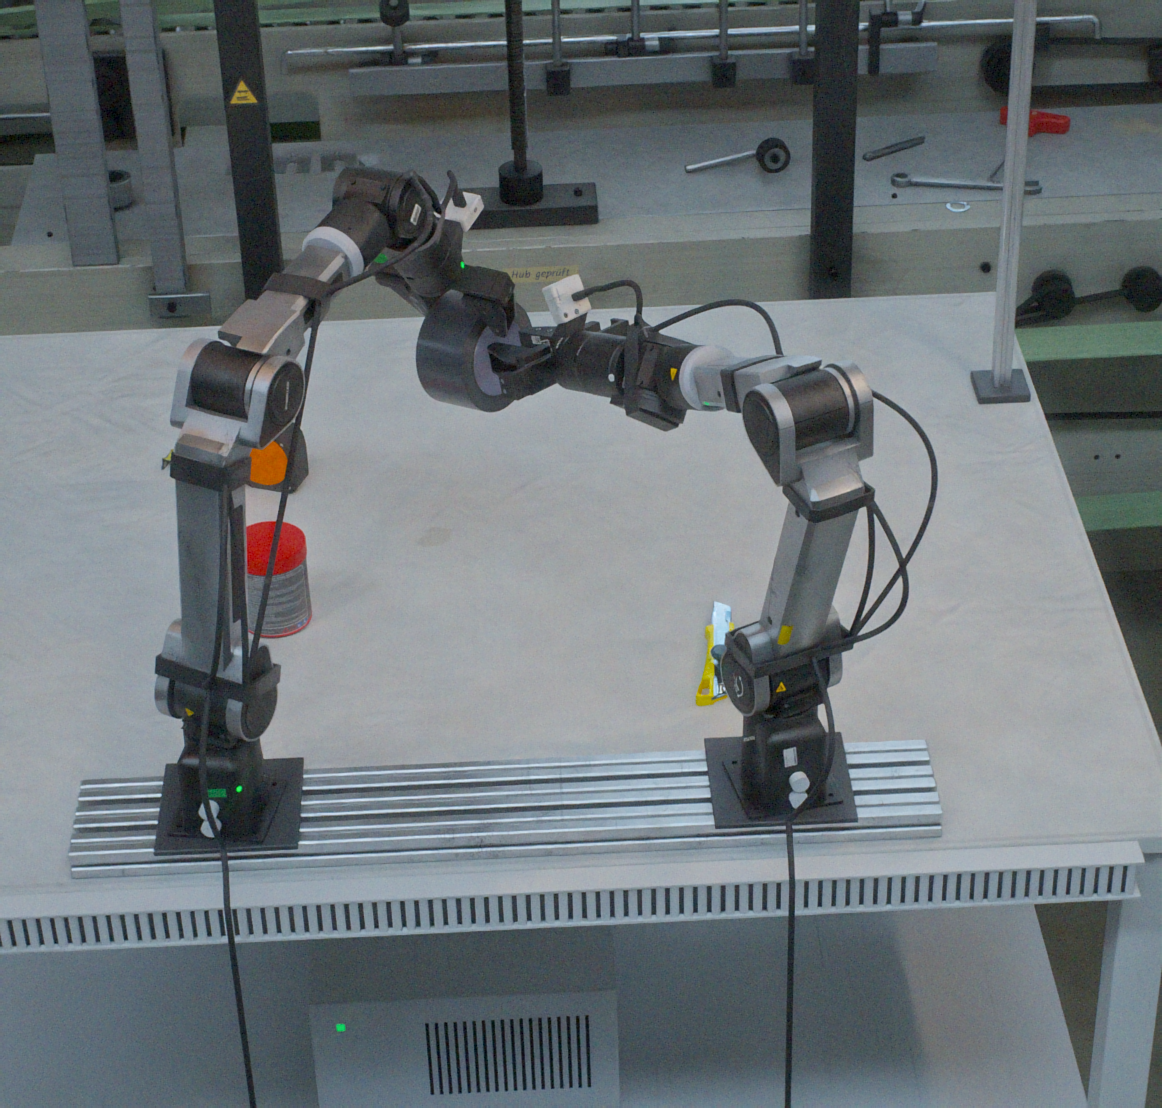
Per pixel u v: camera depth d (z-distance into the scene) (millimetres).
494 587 2834
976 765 2567
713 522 2925
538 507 2959
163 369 3232
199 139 4894
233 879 2459
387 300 3610
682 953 3185
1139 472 3817
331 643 2759
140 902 2441
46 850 2500
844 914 3234
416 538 2915
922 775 2512
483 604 2809
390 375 3205
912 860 2460
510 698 2673
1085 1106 2964
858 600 2797
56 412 3155
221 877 2462
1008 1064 3020
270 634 2763
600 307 3631
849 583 2822
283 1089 3018
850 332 3261
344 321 3317
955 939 3192
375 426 3110
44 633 2787
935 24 3811
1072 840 2474
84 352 3271
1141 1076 2657
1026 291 3648
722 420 3100
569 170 3764
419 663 2726
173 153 3470
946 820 2501
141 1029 3103
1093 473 3815
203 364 2317
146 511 2974
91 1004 3140
